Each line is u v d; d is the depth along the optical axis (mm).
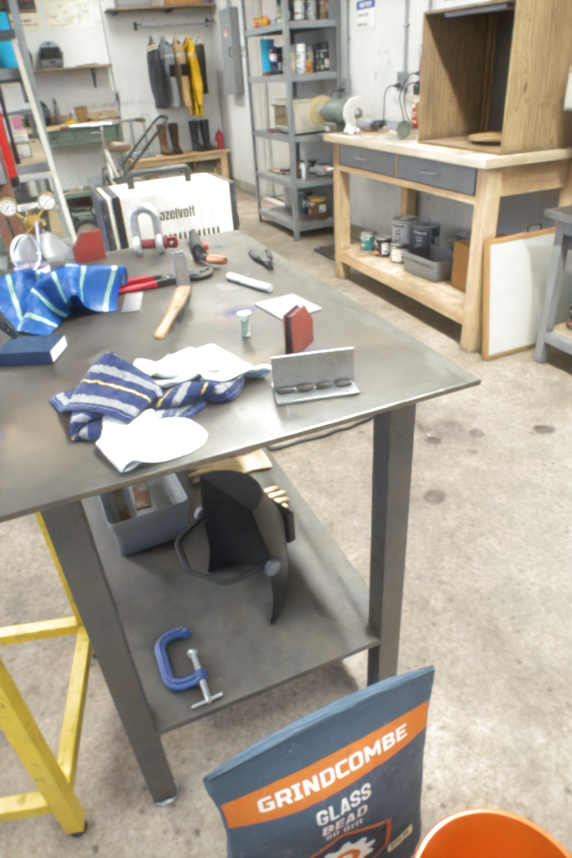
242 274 1344
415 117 3388
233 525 1341
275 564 1141
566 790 1144
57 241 1811
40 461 738
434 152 2616
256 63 5842
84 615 849
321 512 1921
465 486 1986
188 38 6219
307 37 4655
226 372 881
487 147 2533
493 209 2502
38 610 1636
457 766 1202
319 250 4487
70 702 1236
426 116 2819
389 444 929
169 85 6399
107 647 898
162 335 968
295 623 1236
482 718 1288
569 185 2636
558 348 2581
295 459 2185
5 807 1056
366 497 1971
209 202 1846
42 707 1377
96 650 892
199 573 1143
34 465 731
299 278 1293
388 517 1013
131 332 1086
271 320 1092
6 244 2109
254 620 1249
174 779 1217
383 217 4335
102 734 1311
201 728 1311
